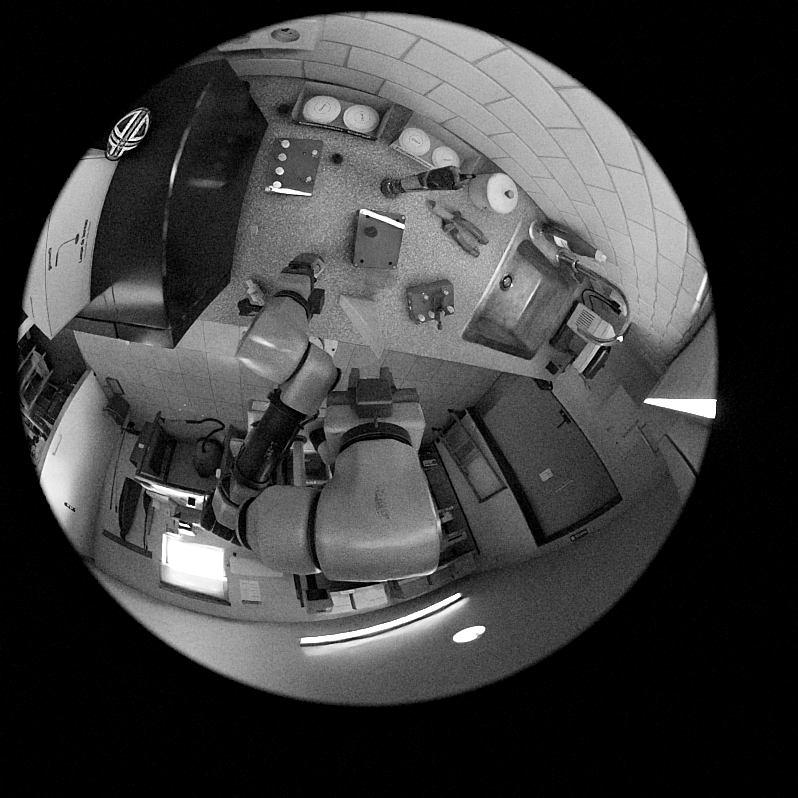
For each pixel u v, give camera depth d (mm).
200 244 210
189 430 1961
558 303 697
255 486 265
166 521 1235
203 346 1396
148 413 1656
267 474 282
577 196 220
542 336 776
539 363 901
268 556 96
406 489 123
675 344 197
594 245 341
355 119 234
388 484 128
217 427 2011
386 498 118
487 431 2447
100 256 95
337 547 94
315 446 917
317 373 279
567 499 1222
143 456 1212
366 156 305
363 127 249
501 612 506
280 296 302
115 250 104
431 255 474
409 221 413
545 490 1499
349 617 1133
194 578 894
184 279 198
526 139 169
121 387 1341
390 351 1830
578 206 250
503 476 1933
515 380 2222
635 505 457
